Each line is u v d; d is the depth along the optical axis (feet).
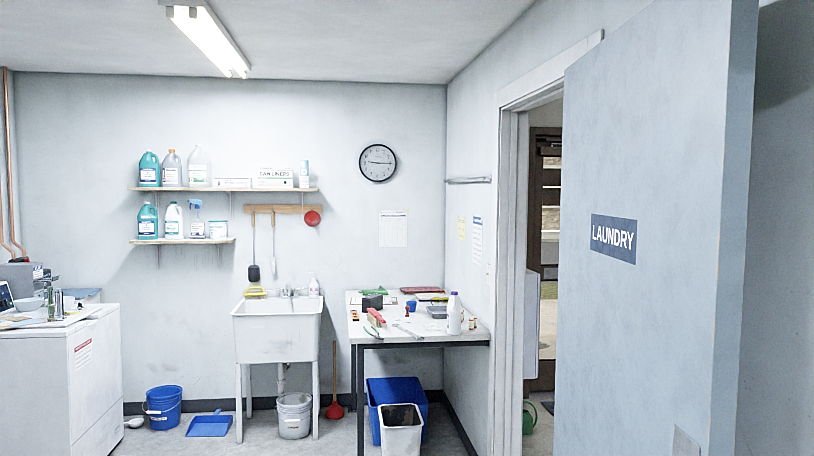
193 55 10.345
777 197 3.288
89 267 12.378
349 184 12.977
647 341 3.656
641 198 3.770
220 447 11.210
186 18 7.633
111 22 8.294
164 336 12.705
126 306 12.546
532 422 11.943
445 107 13.127
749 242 3.512
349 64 11.010
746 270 3.538
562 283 5.714
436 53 10.062
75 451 9.342
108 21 8.245
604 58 4.518
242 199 12.691
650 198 3.628
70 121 12.092
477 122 10.271
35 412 9.078
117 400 11.135
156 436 11.684
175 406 12.089
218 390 12.959
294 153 12.760
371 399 12.861
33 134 12.017
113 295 12.491
